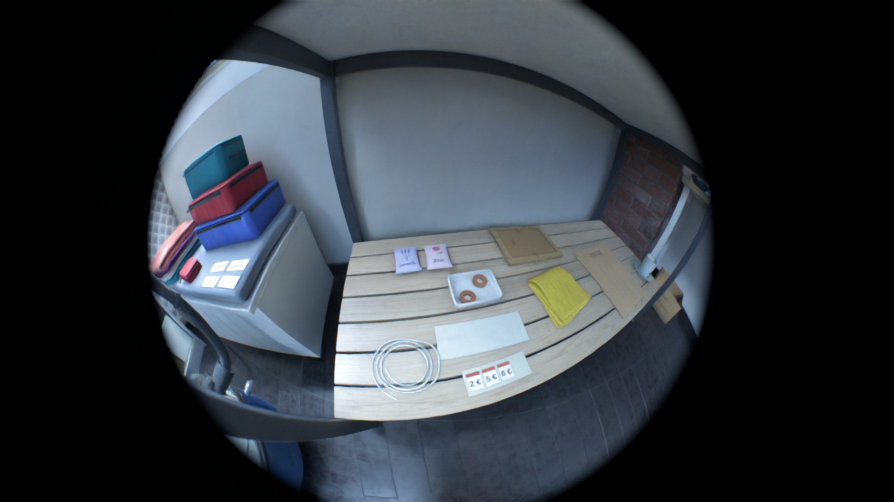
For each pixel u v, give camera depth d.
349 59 0.284
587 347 0.316
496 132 0.549
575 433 0.250
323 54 0.218
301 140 0.449
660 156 0.326
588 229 0.723
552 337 0.360
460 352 0.356
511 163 0.632
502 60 0.327
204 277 0.211
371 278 0.519
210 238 0.270
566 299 0.430
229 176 0.252
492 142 0.572
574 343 0.334
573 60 0.177
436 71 0.397
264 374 0.399
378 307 0.446
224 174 0.235
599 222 0.783
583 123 0.521
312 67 0.208
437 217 0.743
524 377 0.297
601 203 0.759
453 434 0.348
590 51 0.110
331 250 0.756
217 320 0.296
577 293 0.439
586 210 0.860
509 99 0.470
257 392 0.327
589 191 0.771
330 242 0.728
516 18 0.109
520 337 0.372
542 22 0.096
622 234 0.682
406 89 0.425
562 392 0.397
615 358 0.421
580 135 0.560
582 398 0.351
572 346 0.330
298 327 0.408
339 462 0.226
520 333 0.380
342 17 0.103
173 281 0.150
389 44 0.249
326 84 0.310
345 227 0.697
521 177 0.677
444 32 0.200
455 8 0.112
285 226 0.418
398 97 0.438
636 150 0.468
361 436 0.323
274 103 0.334
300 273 0.482
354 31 0.158
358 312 0.431
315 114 0.410
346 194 0.530
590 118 0.502
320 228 0.676
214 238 0.275
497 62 0.335
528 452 0.253
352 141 0.499
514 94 0.458
